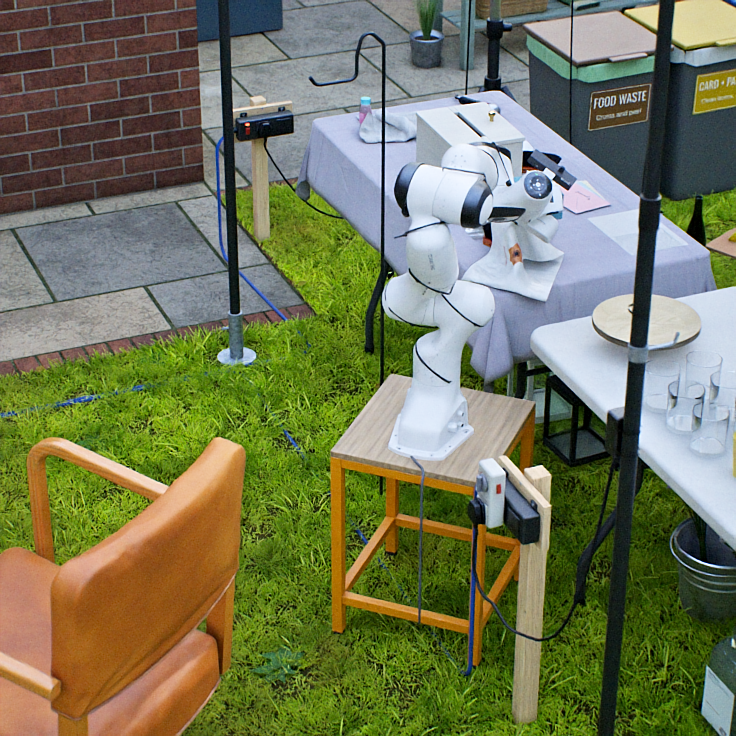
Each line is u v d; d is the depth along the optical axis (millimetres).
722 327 4530
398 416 4527
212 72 8026
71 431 5466
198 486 3446
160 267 6440
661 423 4150
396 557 4951
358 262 6470
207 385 5750
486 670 4535
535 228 4597
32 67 6581
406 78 7965
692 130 6759
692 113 6714
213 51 8243
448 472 4332
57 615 3247
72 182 6844
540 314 4737
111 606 3279
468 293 4283
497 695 4477
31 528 5078
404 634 4694
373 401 4606
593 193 5178
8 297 6249
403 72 8026
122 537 3290
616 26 6701
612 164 6702
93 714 3568
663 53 3154
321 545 4983
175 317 6131
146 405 5637
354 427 4502
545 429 5434
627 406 3501
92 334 6030
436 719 4417
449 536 4867
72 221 6753
